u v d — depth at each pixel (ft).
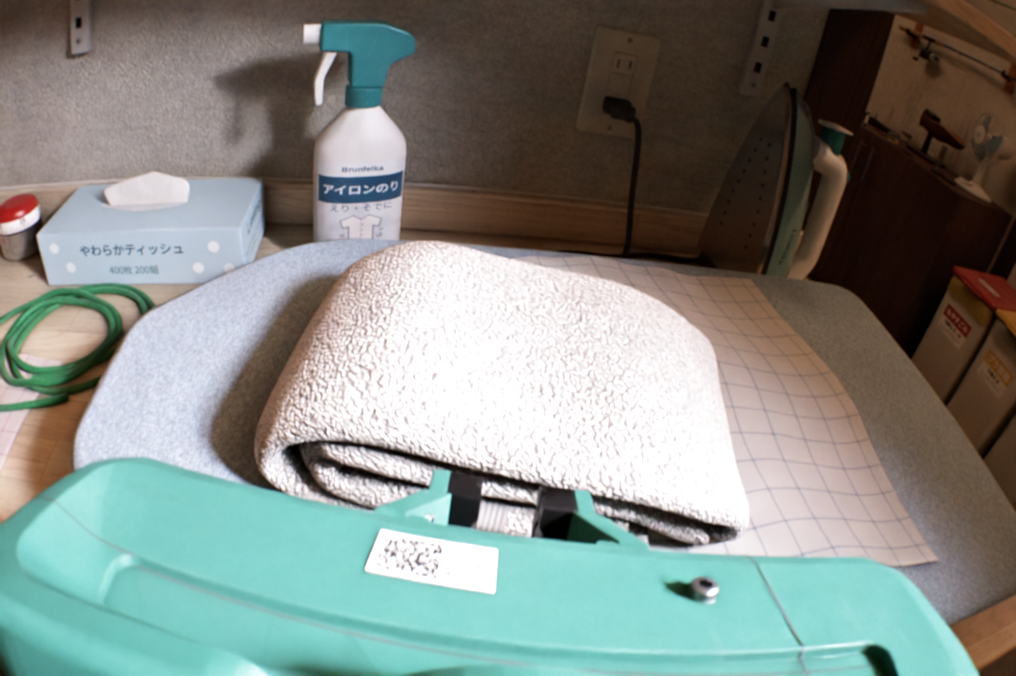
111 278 1.559
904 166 6.533
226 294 1.193
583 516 0.505
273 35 1.623
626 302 1.095
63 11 1.344
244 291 1.212
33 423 1.094
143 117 1.686
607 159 2.088
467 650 0.286
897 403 1.286
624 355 0.962
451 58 1.782
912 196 6.432
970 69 6.232
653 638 0.304
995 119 5.940
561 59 1.832
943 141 6.468
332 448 0.771
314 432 0.753
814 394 1.252
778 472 1.032
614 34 1.773
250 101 1.749
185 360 1.012
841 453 1.104
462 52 1.775
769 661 0.297
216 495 0.363
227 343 1.073
